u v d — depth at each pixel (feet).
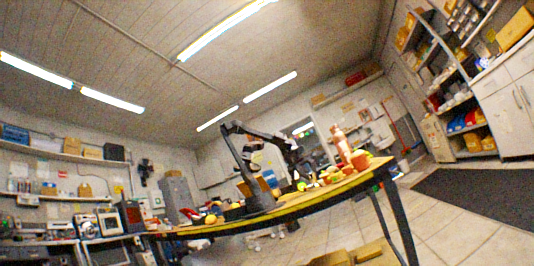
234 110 12.157
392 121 10.443
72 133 5.342
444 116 5.396
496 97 1.966
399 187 7.283
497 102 1.961
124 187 7.414
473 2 1.982
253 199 2.240
